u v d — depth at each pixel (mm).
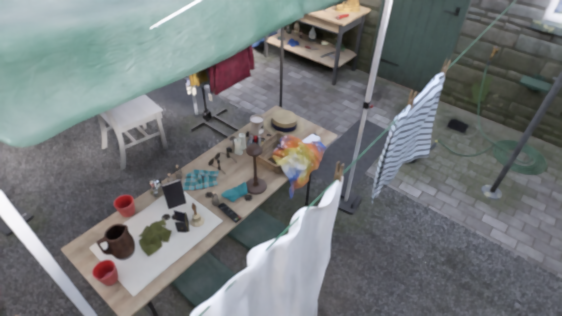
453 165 3518
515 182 3362
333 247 2805
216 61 1055
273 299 889
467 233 2923
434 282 2601
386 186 3292
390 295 2523
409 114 1115
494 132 3915
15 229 870
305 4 1341
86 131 3793
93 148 3598
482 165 3526
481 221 3019
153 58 933
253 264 696
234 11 1063
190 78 3240
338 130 3885
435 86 1206
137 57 905
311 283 1162
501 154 3638
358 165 3488
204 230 2012
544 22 3253
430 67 4201
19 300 2441
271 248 737
